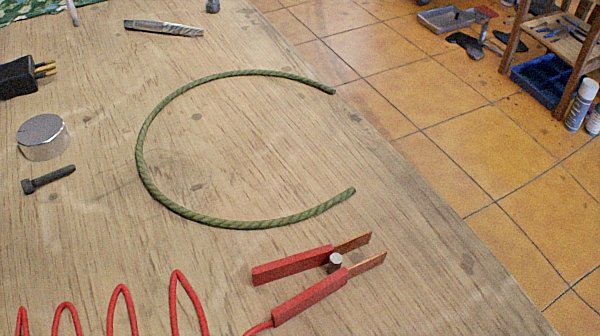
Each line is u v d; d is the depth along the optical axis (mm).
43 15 454
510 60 1546
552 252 1016
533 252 1025
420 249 228
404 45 1765
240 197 259
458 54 1704
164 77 356
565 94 1322
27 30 431
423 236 234
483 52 1689
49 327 201
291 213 249
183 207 249
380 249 229
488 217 1119
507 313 196
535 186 1186
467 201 1162
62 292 216
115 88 347
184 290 216
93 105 331
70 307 206
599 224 1061
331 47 1773
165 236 240
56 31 424
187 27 399
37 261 230
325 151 286
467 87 1541
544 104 1441
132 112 323
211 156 286
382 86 1562
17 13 457
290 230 240
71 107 331
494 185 1199
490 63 1654
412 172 269
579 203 1123
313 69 358
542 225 1083
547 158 1265
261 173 273
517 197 1162
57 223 249
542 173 1225
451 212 245
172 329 198
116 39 406
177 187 267
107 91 344
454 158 1284
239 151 288
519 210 1128
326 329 199
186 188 266
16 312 206
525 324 190
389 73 1621
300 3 2080
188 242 237
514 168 1243
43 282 220
